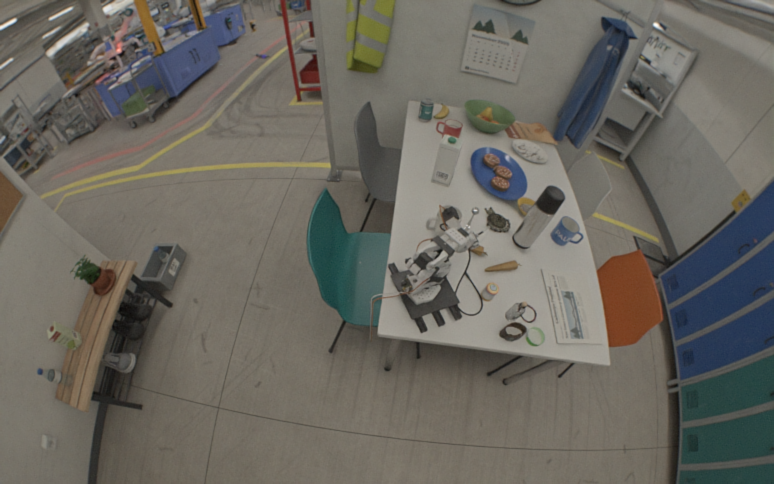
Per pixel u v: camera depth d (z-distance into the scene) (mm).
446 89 1212
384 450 1427
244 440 1441
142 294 1577
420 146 1117
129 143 2423
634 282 936
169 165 2171
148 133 2449
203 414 1481
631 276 948
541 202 742
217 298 1700
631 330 942
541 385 1515
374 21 810
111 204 2059
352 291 1195
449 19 797
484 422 1461
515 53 881
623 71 688
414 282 791
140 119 2634
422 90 1247
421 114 1144
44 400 985
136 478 1350
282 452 1424
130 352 1444
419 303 843
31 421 882
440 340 839
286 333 1624
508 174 1032
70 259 1082
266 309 1671
